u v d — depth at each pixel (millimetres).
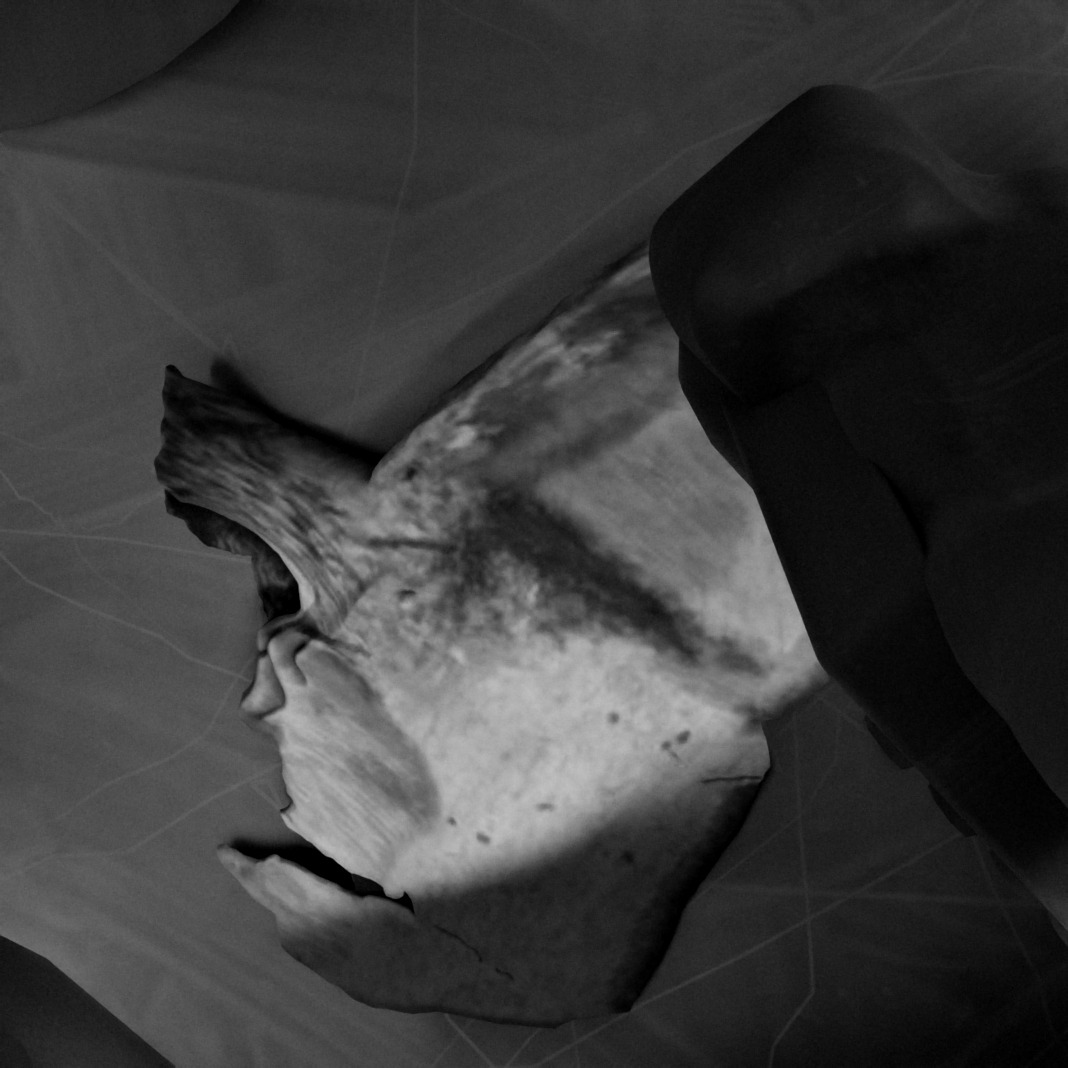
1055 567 71
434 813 142
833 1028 139
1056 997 133
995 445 82
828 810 136
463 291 138
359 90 138
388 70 137
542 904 141
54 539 155
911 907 135
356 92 138
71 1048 119
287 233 142
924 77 124
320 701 144
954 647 76
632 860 138
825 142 98
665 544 132
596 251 134
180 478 144
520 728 138
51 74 129
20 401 153
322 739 145
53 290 150
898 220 95
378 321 141
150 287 147
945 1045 136
